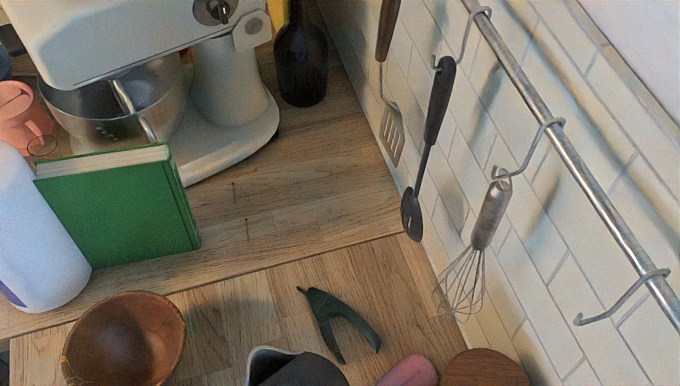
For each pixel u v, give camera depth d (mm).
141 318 871
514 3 567
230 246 990
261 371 696
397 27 884
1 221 742
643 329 501
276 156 1096
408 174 999
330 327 902
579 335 599
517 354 752
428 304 946
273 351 683
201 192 1047
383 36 716
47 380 866
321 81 1117
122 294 848
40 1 796
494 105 650
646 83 445
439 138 826
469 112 714
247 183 1061
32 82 1172
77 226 861
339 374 661
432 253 977
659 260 462
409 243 1005
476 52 662
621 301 436
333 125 1141
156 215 883
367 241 1010
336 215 1030
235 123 1082
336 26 1228
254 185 1059
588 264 552
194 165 1036
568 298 601
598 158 500
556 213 582
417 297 952
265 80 1199
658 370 497
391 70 956
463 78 709
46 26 779
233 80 1025
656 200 448
